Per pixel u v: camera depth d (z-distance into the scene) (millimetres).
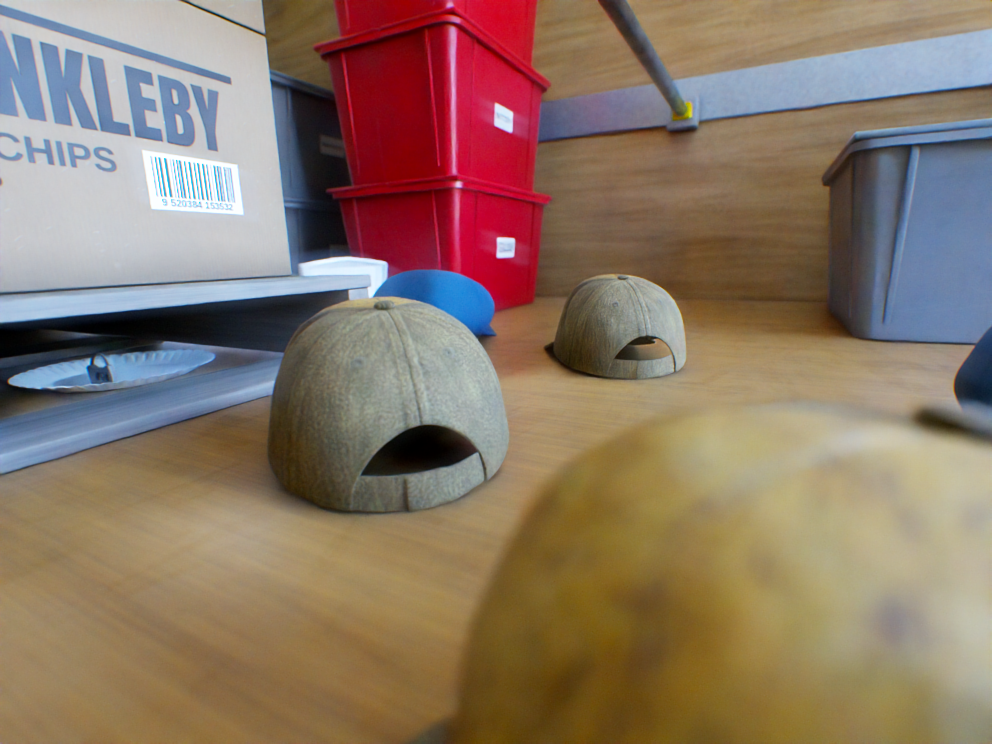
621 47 1508
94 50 468
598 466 90
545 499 96
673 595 59
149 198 523
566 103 1610
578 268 1716
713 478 72
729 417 96
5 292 427
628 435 102
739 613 54
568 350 649
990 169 701
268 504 319
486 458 333
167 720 169
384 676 186
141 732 165
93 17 465
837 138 1316
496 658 76
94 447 425
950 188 727
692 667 53
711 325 1032
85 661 195
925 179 737
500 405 359
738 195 1450
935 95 1209
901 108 1244
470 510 306
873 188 770
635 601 61
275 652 198
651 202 1563
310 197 1511
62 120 451
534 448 402
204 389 547
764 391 546
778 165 1389
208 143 573
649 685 54
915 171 736
